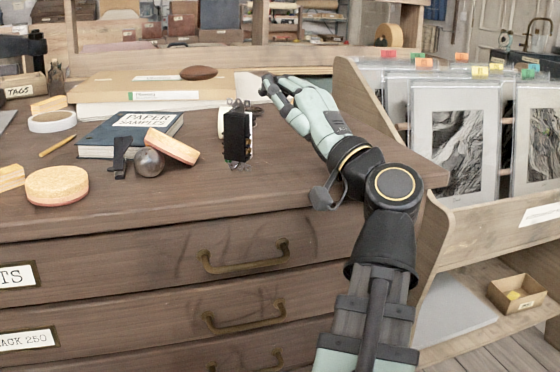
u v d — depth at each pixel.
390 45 1.640
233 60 1.442
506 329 1.302
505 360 1.394
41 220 0.464
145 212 0.503
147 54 1.338
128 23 3.446
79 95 0.932
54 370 0.562
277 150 0.701
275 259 0.572
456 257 0.998
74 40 1.269
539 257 1.494
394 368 0.365
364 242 0.464
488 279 1.565
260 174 0.608
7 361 0.531
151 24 3.122
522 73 1.144
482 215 0.943
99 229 0.491
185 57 1.384
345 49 1.561
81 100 0.937
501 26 3.768
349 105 1.210
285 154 0.685
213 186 0.566
